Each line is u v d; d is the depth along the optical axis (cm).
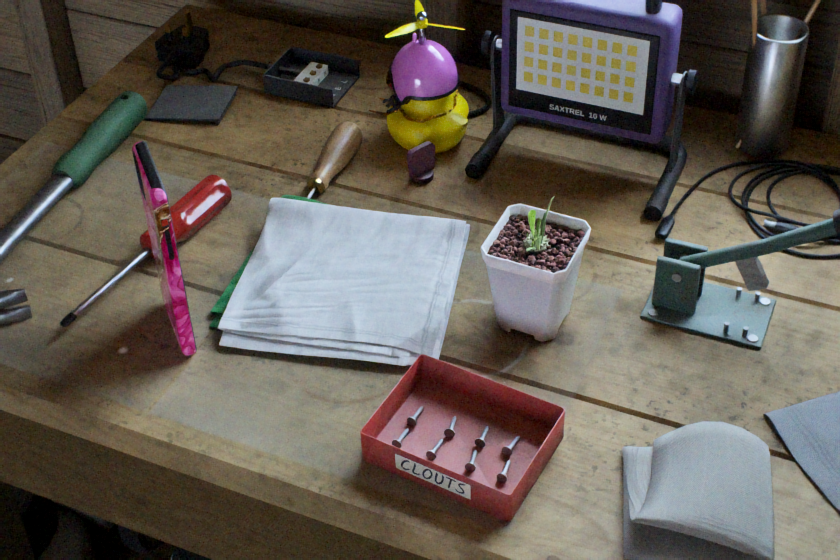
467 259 107.5
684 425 92.2
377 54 134.2
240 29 139.3
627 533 84.2
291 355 99.1
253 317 100.8
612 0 107.3
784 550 83.3
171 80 130.0
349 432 92.6
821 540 83.8
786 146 117.1
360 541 93.5
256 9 146.7
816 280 104.0
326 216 109.3
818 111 124.6
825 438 90.0
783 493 87.0
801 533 84.3
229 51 135.6
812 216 110.5
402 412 93.4
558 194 114.1
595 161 117.9
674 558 82.7
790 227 107.9
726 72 126.3
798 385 94.8
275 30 138.8
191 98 127.5
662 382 95.5
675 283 99.5
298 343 99.0
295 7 144.2
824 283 103.7
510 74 113.0
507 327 100.0
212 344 100.4
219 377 97.5
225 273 107.1
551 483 88.3
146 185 90.7
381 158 119.4
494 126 118.9
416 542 86.3
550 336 99.1
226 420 93.9
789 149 118.4
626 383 95.6
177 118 124.8
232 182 117.2
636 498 85.4
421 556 91.4
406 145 118.6
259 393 96.0
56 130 124.8
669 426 92.1
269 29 139.0
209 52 135.6
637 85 108.2
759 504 83.4
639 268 105.9
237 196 115.5
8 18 164.7
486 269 106.4
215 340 100.7
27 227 110.0
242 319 100.7
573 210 112.3
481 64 131.1
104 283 104.4
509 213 100.0
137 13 154.8
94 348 100.4
